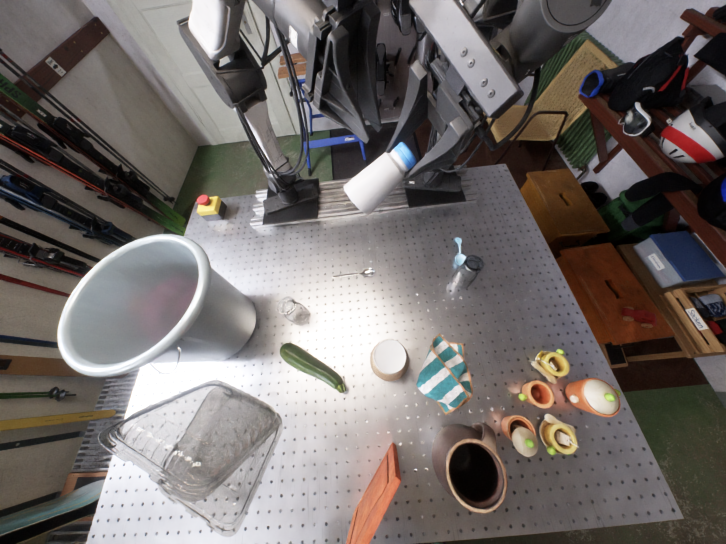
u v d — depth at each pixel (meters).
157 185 2.044
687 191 0.903
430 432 0.515
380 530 0.450
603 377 0.535
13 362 1.032
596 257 1.153
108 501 0.502
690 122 0.875
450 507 0.457
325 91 0.283
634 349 1.352
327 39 0.219
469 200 0.783
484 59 0.176
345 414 0.544
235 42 0.393
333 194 0.819
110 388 1.447
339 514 0.465
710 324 1.027
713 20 0.930
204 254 0.456
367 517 0.345
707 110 0.845
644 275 1.218
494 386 0.545
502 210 0.769
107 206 1.630
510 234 0.726
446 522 0.448
